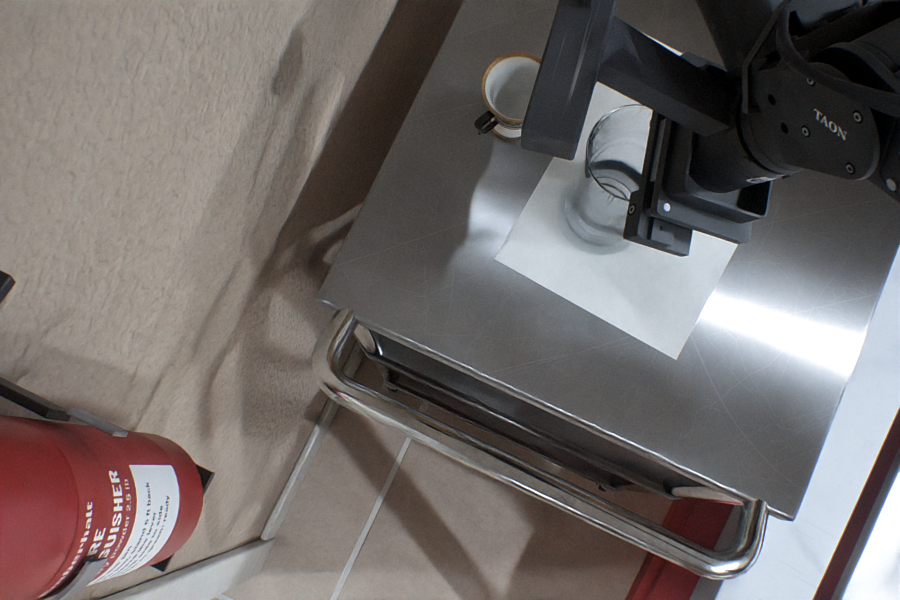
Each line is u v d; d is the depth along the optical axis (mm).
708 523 1317
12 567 348
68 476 389
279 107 677
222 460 987
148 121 494
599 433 722
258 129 656
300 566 1513
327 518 1528
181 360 716
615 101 769
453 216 749
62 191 442
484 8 784
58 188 437
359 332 888
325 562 1514
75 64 406
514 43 779
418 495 1536
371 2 781
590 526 1528
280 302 926
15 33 357
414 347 736
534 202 752
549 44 475
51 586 393
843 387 725
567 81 469
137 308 590
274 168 726
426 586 1508
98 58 421
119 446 477
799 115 419
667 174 547
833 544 1215
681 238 577
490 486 1539
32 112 391
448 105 768
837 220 751
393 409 691
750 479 710
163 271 604
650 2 787
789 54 391
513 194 753
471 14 783
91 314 530
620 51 480
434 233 746
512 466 683
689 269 742
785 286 740
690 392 723
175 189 565
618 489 1376
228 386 879
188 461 584
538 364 726
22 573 355
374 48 851
